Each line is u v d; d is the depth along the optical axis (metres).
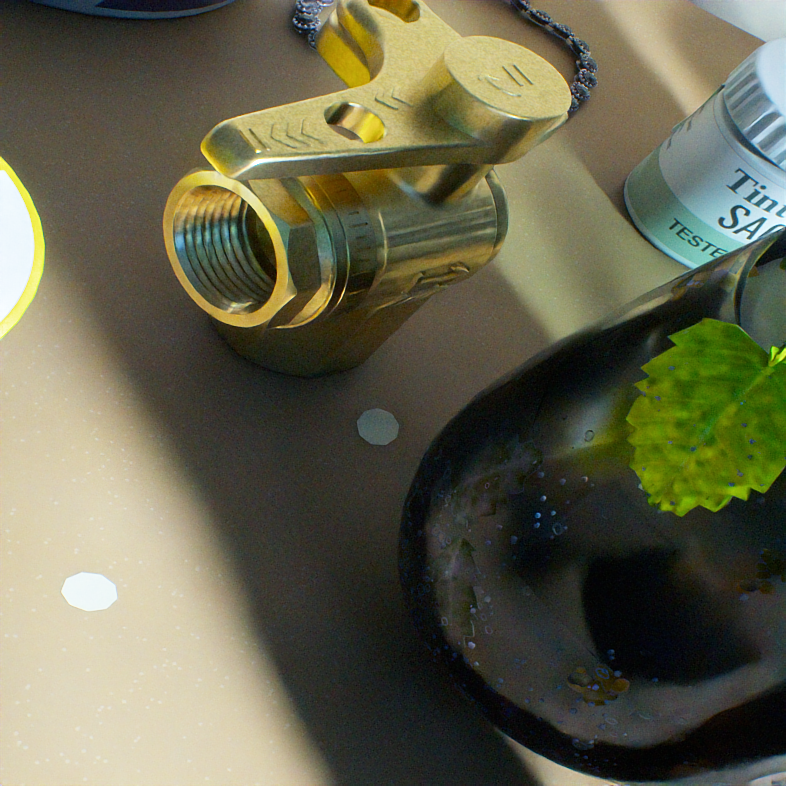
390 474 0.273
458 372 0.296
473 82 0.217
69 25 0.312
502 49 0.225
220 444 0.261
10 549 0.231
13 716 0.215
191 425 0.261
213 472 0.256
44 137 0.289
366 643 0.248
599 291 0.331
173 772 0.220
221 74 0.323
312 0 0.348
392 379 0.288
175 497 0.250
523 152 0.228
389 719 0.241
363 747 0.235
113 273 0.275
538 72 0.225
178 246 0.244
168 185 0.295
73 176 0.286
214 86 0.319
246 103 0.320
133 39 0.318
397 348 0.293
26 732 0.214
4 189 0.238
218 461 0.258
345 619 0.249
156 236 0.285
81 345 0.261
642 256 0.345
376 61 0.227
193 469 0.255
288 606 0.246
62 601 0.229
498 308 0.313
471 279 0.315
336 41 0.235
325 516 0.260
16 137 0.286
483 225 0.247
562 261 0.332
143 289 0.275
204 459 0.257
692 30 0.420
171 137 0.304
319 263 0.228
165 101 0.310
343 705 0.239
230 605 0.241
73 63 0.305
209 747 0.225
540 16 0.383
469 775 0.240
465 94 0.215
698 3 0.456
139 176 0.293
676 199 0.337
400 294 0.248
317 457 0.268
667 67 0.402
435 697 0.247
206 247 0.247
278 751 0.229
